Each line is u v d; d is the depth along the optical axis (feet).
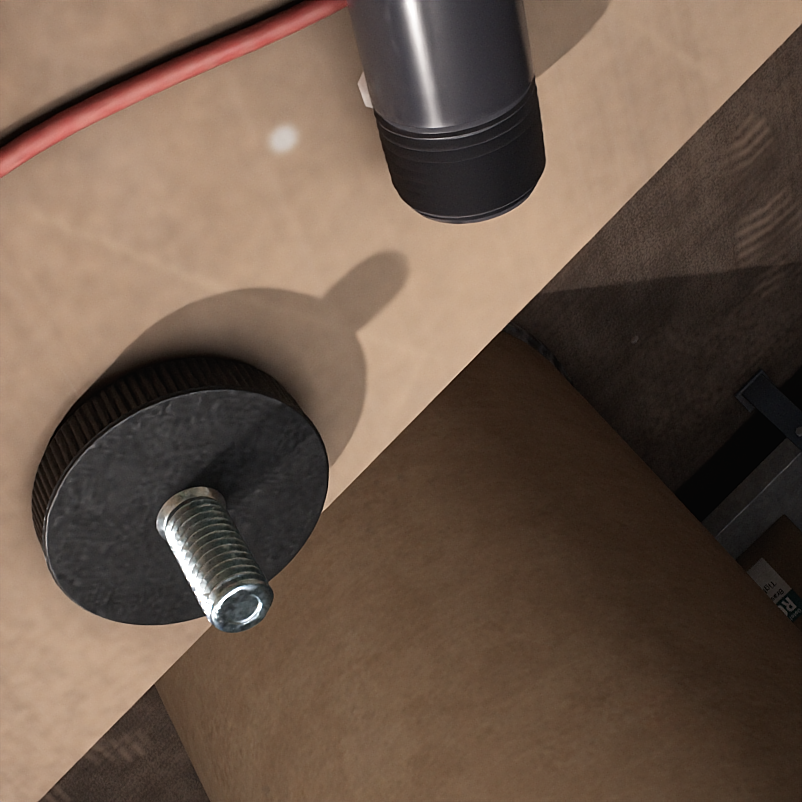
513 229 0.702
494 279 0.716
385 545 3.883
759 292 5.441
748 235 5.223
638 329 5.247
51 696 0.747
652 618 3.603
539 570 3.725
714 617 3.670
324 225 0.649
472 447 4.117
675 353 5.422
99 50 0.548
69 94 0.554
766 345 5.651
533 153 0.597
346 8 0.588
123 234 0.604
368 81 0.574
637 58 0.674
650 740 3.281
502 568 3.740
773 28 0.701
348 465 0.746
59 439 0.638
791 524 5.612
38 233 0.584
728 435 5.882
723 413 5.779
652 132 0.706
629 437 5.589
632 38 0.665
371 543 3.905
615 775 3.224
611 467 4.222
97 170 0.580
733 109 4.815
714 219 5.090
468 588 3.708
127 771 5.413
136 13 0.546
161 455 0.643
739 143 4.923
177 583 0.694
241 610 0.626
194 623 0.763
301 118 0.610
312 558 3.963
